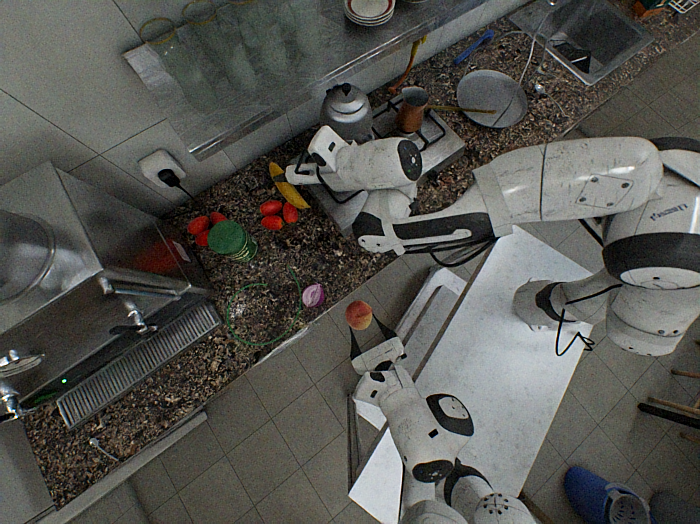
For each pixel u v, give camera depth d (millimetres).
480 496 527
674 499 1381
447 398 494
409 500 407
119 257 468
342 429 1506
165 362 715
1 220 365
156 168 655
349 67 530
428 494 433
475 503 518
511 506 408
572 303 635
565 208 313
